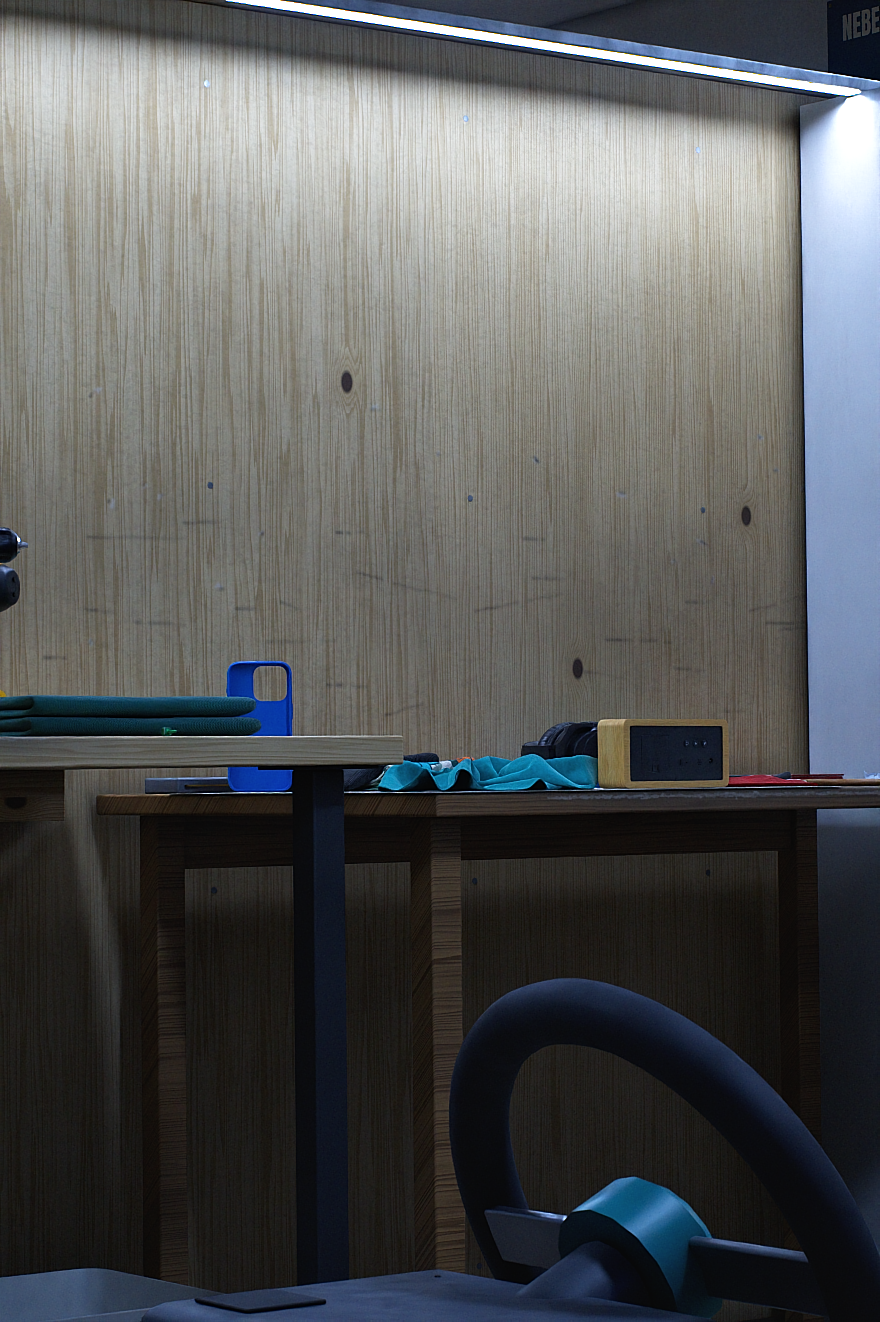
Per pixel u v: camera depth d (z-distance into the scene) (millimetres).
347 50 4345
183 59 4194
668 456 4651
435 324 4417
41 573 4048
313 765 3437
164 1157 4002
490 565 4459
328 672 4296
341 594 4312
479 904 4429
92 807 4080
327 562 4301
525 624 4491
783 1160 1361
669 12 8665
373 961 4324
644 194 4641
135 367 4137
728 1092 1370
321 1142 3476
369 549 4341
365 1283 1463
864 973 4685
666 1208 1437
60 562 4064
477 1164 1532
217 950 4181
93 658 4088
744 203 4752
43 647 4046
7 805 3947
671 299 4664
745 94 4760
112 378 4117
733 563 4717
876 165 4683
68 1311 3855
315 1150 3474
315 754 3426
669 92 4674
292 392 4276
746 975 4707
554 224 4543
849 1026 4708
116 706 3426
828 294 4756
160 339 4160
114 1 4136
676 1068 1382
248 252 4243
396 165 4387
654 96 4657
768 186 4780
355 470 4332
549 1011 1433
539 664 4503
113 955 4091
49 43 4079
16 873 4014
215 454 4203
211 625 4192
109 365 4115
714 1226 4657
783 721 4764
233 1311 1390
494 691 4456
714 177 4719
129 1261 4091
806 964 4633
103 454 4106
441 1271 1495
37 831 4033
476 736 4435
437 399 4415
